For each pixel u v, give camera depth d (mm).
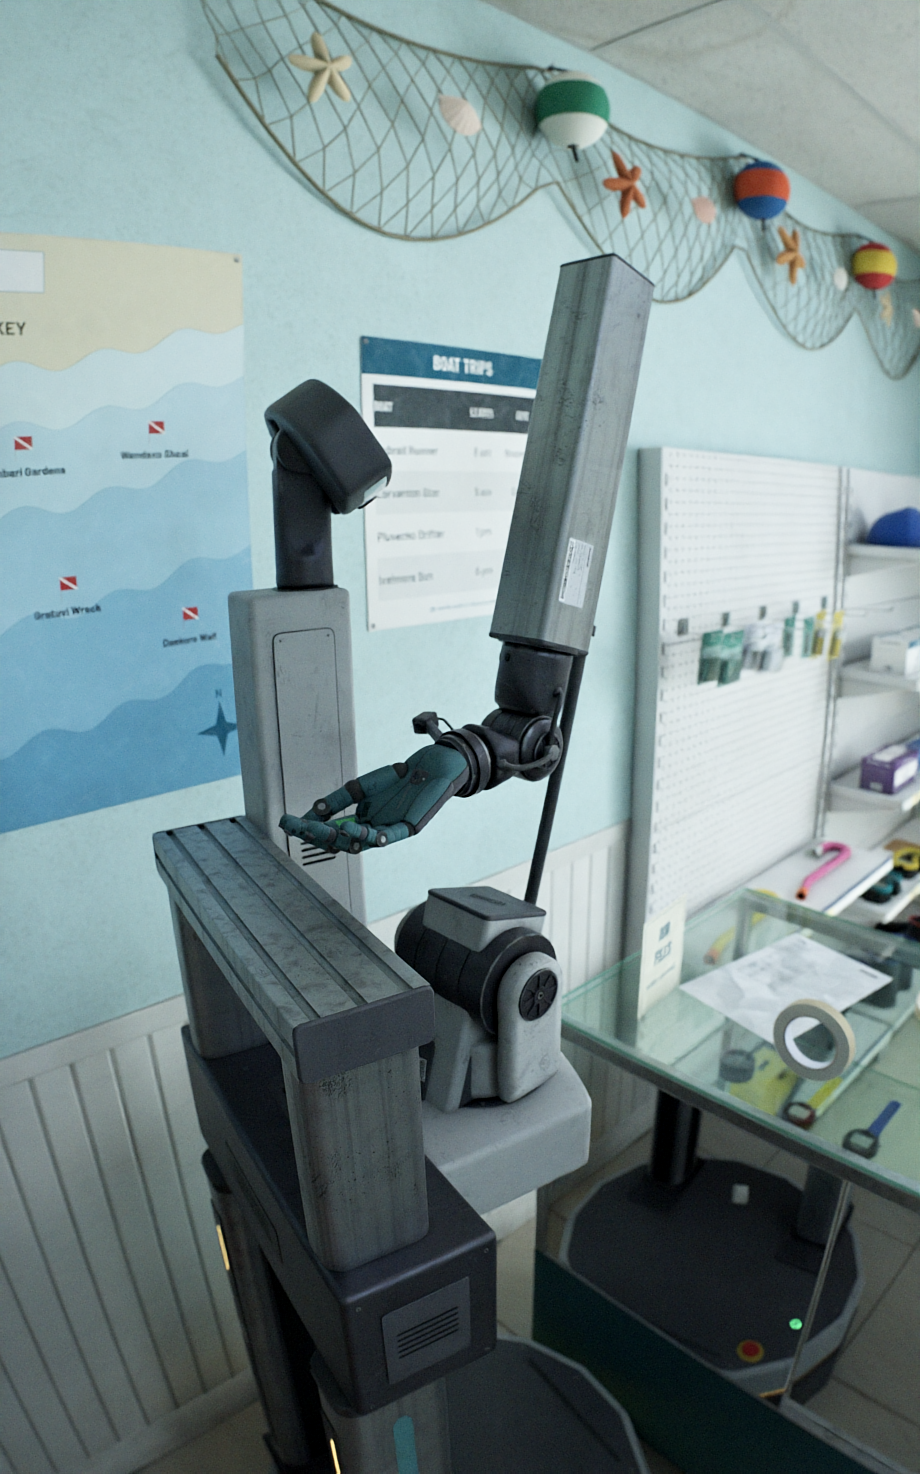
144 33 920
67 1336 1190
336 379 1241
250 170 1071
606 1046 1211
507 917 861
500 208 1380
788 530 2127
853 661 2547
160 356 1051
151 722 1149
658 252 1681
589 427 826
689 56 1433
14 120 850
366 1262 653
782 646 2046
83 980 1140
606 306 813
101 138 926
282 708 872
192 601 1157
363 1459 703
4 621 987
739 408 1978
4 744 1014
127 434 1046
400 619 1409
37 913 1080
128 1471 1302
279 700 868
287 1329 1060
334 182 1162
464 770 804
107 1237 1222
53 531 1007
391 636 1406
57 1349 1179
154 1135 1258
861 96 1524
